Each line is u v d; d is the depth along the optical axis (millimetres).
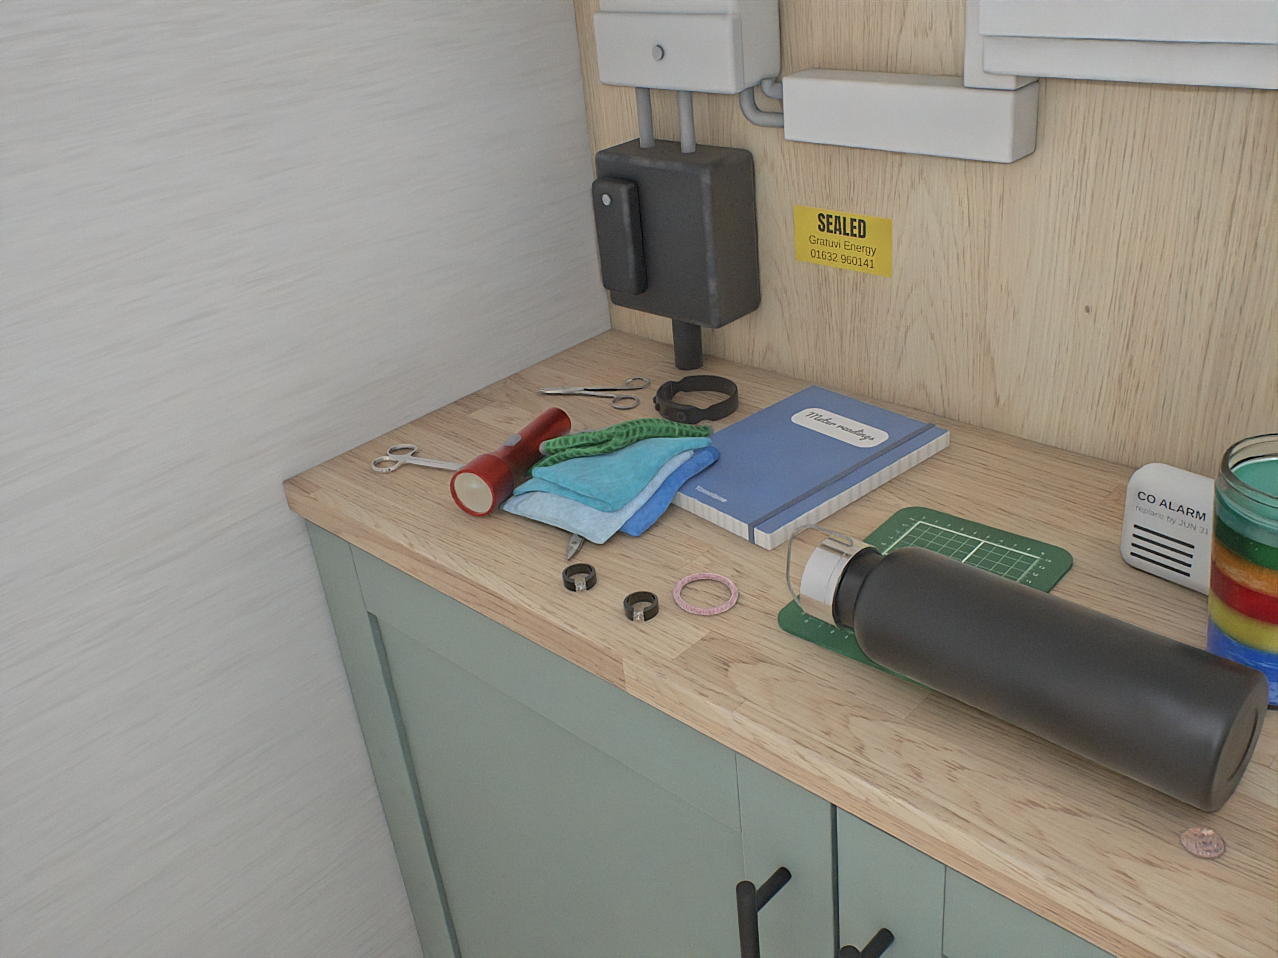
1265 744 621
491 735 953
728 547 842
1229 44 647
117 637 936
